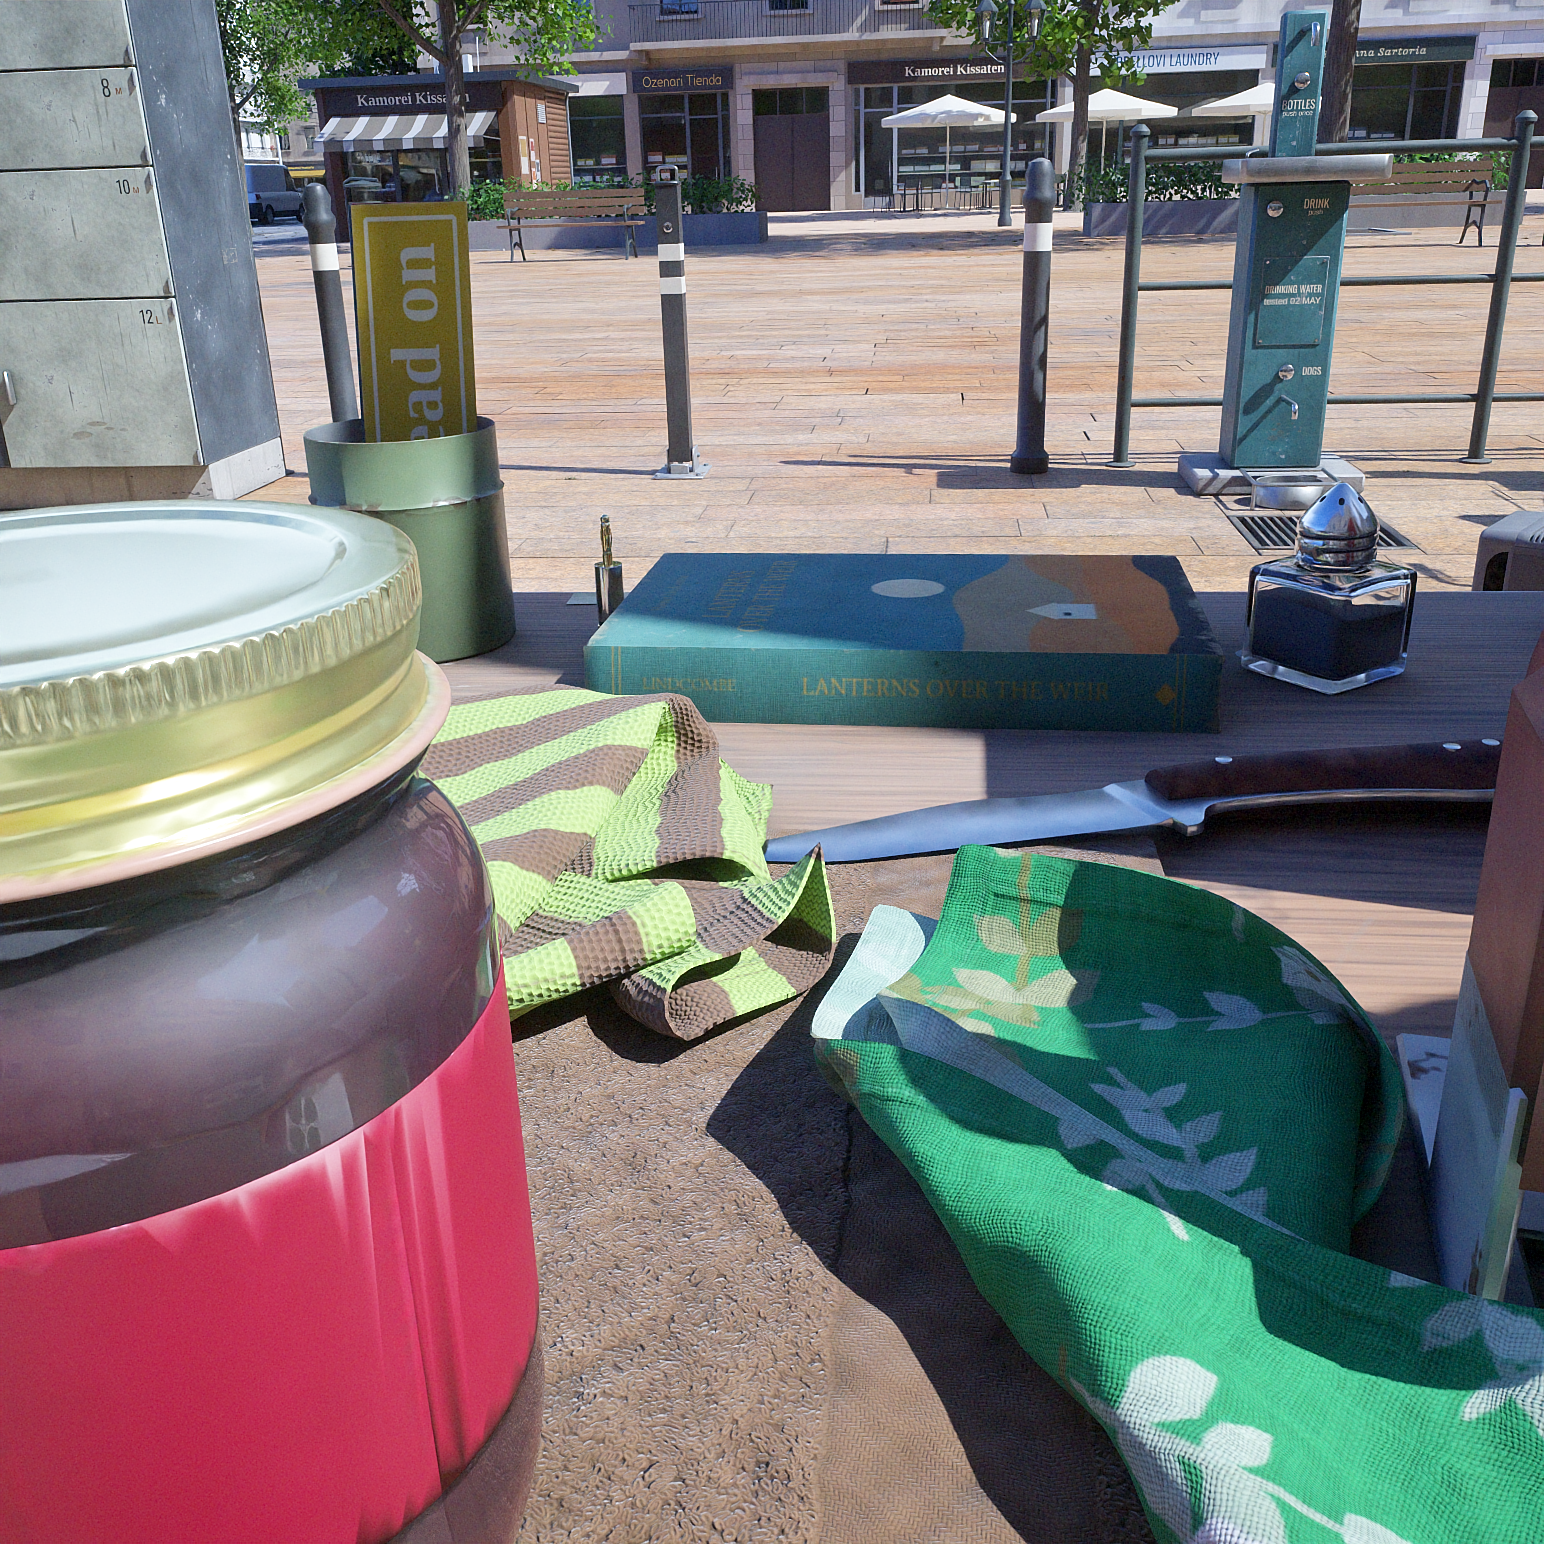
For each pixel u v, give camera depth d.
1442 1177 0.235
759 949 0.326
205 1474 0.129
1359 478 4.262
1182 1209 0.218
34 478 4.638
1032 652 0.461
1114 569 0.553
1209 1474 0.170
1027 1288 0.203
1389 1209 0.248
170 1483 0.128
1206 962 0.293
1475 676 0.501
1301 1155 0.238
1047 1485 0.193
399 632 0.133
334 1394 0.135
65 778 0.110
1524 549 1.737
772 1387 0.210
